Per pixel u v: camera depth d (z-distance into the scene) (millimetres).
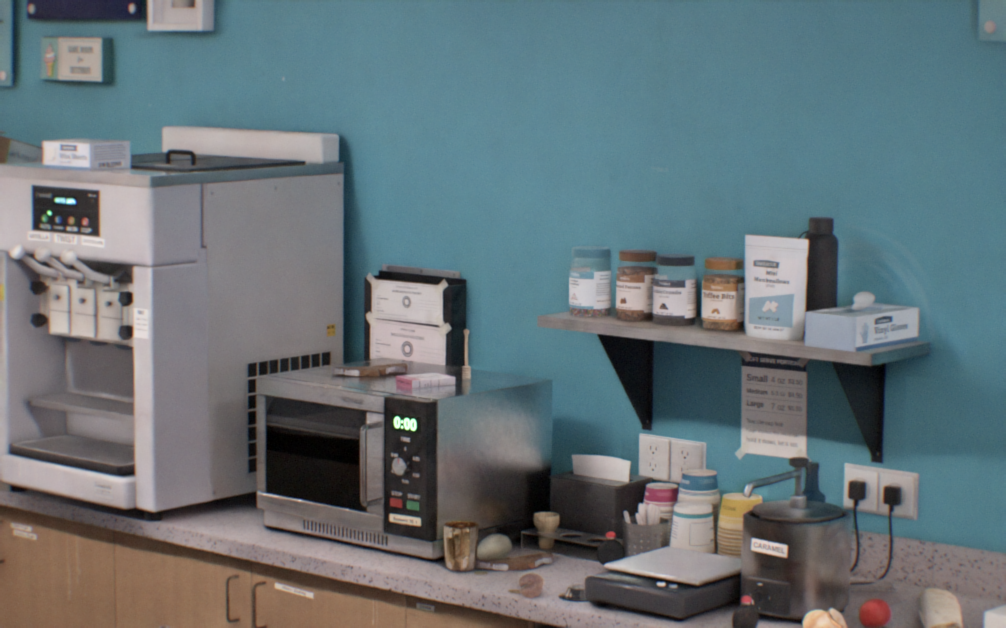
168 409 5804
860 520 5349
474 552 5365
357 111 6175
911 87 5164
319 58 6241
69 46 6791
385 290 6095
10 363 6110
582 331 5482
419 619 5347
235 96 6446
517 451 5628
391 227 6139
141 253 5738
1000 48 5019
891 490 5248
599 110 5695
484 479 5548
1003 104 5028
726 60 5458
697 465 5598
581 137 5736
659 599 4954
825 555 4923
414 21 6028
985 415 5126
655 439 5667
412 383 5550
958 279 5137
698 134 5525
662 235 5616
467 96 5943
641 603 4984
